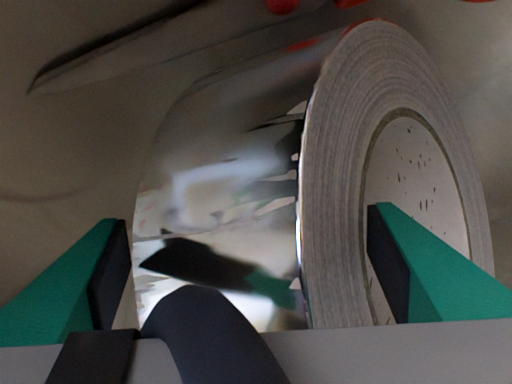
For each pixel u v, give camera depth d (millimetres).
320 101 134
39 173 247
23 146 237
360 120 149
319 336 62
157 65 217
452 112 207
